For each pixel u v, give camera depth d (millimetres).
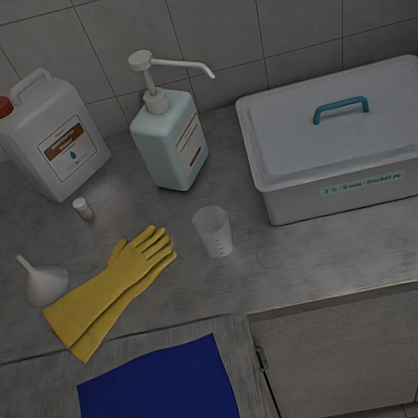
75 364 878
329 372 1196
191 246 994
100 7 1062
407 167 879
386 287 848
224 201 1055
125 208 1107
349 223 946
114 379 842
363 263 883
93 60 1155
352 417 1537
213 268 946
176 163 1018
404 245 889
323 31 1169
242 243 970
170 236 1023
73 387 851
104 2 1055
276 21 1134
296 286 881
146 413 792
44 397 851
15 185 1247
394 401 1417
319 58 1224
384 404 1429
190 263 966
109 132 1323
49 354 904
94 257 1032
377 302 946
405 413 1514
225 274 931
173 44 1147
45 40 1105
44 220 1139
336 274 880
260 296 884
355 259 891
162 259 981
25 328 953
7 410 851
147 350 864
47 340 924
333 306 939
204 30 1130
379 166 854
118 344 885
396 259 874
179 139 1001
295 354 1091
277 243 952
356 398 1363
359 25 1169
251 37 1157
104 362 868
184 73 1210
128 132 1291
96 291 953
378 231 920
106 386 837
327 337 1042
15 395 866
